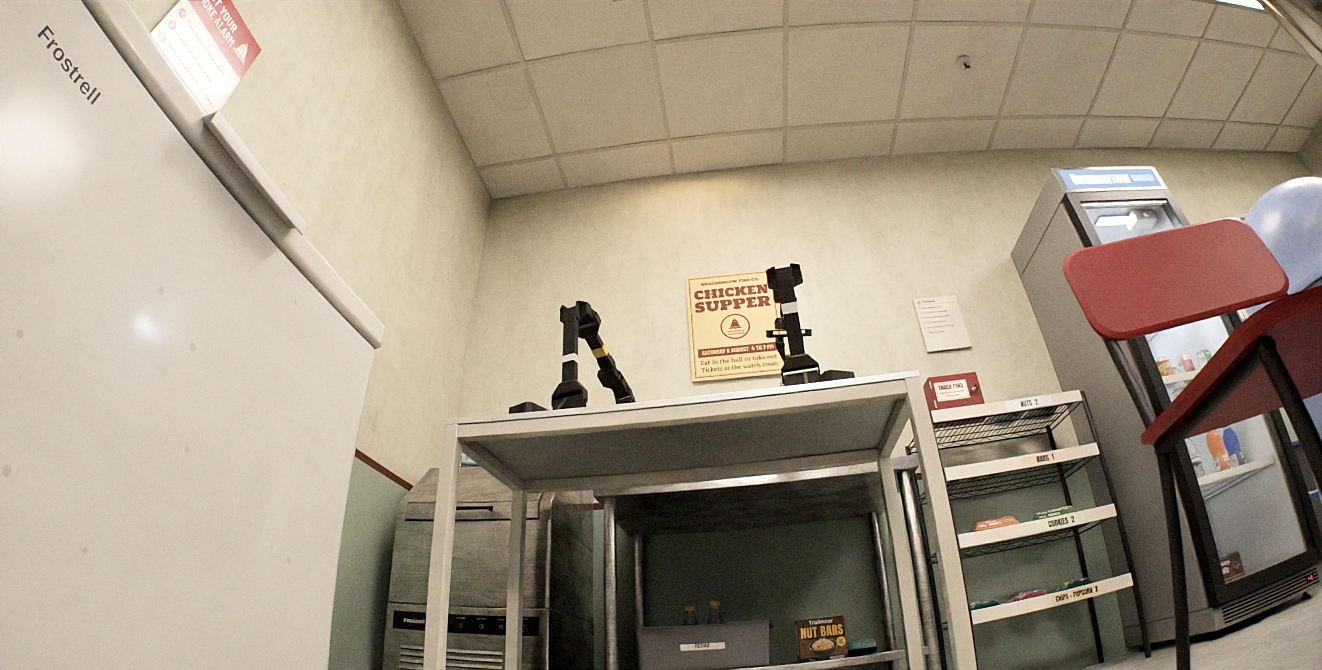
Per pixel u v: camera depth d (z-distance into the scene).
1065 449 1.892
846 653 1.631
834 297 2.781
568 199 3.344
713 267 2.962
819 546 2.207
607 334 2.840
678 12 2.466
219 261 0.683
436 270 2.644
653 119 2.988
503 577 1.744
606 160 3.218
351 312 1.003
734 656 1.619
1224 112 2.701
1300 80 2.362
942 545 1.072
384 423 2.076
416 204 2.484
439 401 2.549
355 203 1.999
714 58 2.681
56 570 0.375
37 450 0.382
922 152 3.186
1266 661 0.726
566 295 2.992
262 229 0.787
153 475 0.533
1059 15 2.352
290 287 0.839
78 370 0.446
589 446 1.538
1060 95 2.771
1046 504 2.128
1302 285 0.888
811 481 1.777
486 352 2.879
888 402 1.378
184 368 0.607
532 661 1.598
